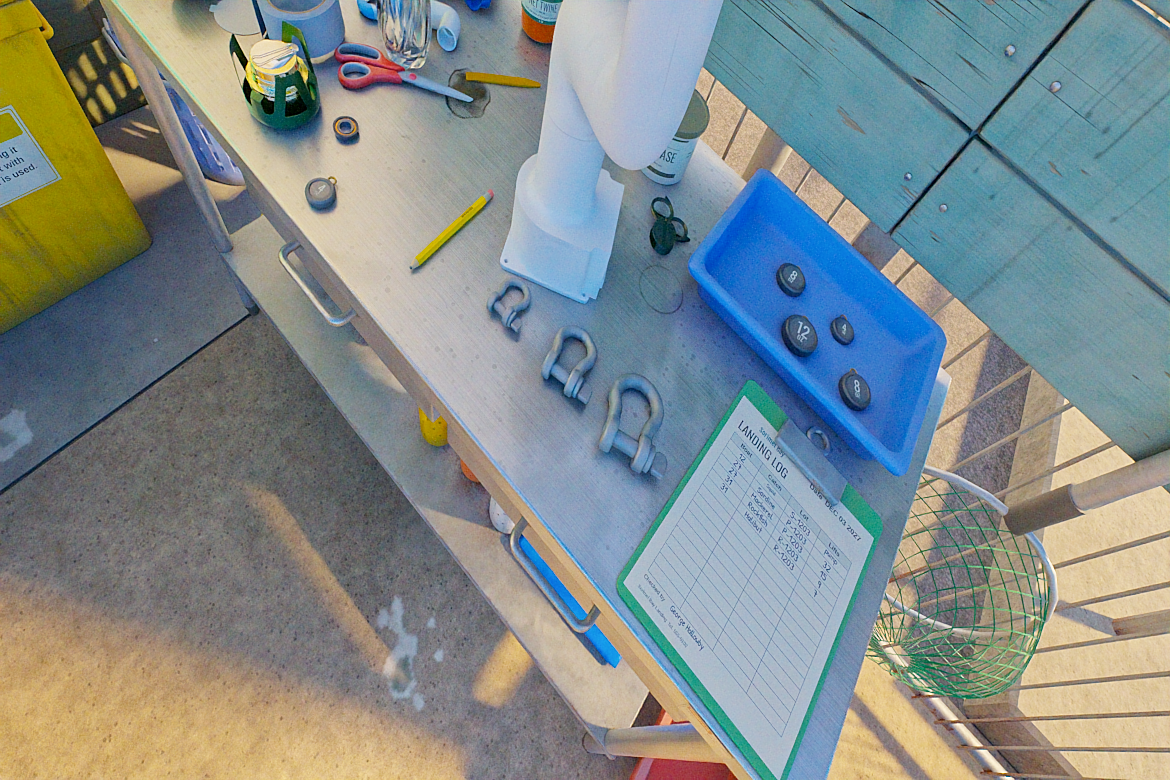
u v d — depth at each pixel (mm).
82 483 1223
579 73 458
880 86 678
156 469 1273
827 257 790
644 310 691
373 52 756
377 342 724
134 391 1334
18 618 1096
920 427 659
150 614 1153
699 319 708
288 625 1207
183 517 1245
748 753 493
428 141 721
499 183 721
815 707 531
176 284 1477
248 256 1308
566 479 566
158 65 688
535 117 795
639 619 520
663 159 769
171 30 690
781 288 762
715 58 808
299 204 627
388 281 614
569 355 633
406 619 1272
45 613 1110
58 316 1364
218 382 1394
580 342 645
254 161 637
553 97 520
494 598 1119
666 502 584
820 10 684
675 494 586
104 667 1097
